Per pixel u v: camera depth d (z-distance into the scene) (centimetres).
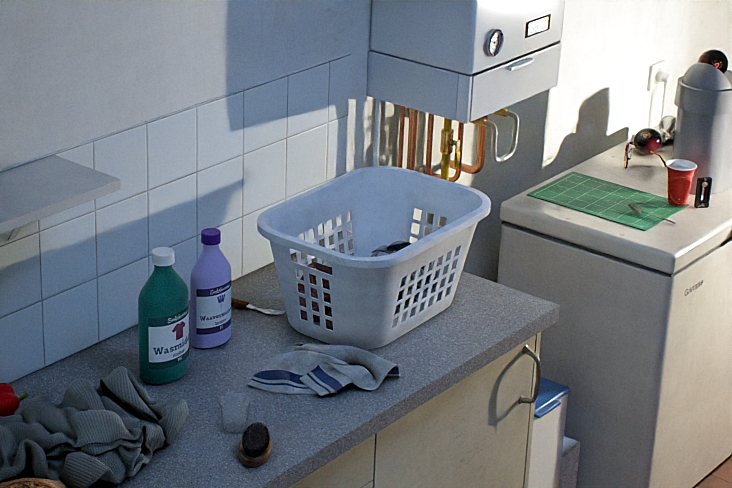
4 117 296.0
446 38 362.0
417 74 370.4
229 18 337.5
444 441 336.2
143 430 286.5
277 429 299.6
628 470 420.0
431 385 318.1
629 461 419.0
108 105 316.3
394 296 325.8
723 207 423.2
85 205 317.8
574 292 416.2
